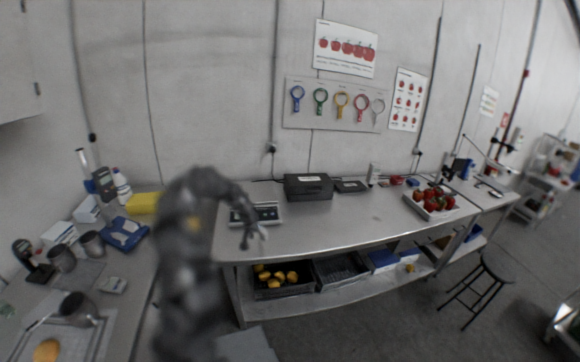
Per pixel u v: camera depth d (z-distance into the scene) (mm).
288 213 931
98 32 605
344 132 1195
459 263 1560
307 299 1156
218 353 415
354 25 879
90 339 287
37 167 484
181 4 669
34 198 465
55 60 499
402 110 1190
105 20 589
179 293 167
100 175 503
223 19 758
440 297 1244
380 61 1006
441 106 1242
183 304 167
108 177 539
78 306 326
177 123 961
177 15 692
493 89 1256
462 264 1541
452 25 922
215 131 1034
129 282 481
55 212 575
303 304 1120
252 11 766
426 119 1272
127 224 676
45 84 477
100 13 562
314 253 717
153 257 598
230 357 410
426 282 1410
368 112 1146
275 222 835
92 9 536
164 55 774
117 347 299
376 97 1105
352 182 1215
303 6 793
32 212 449
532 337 686
